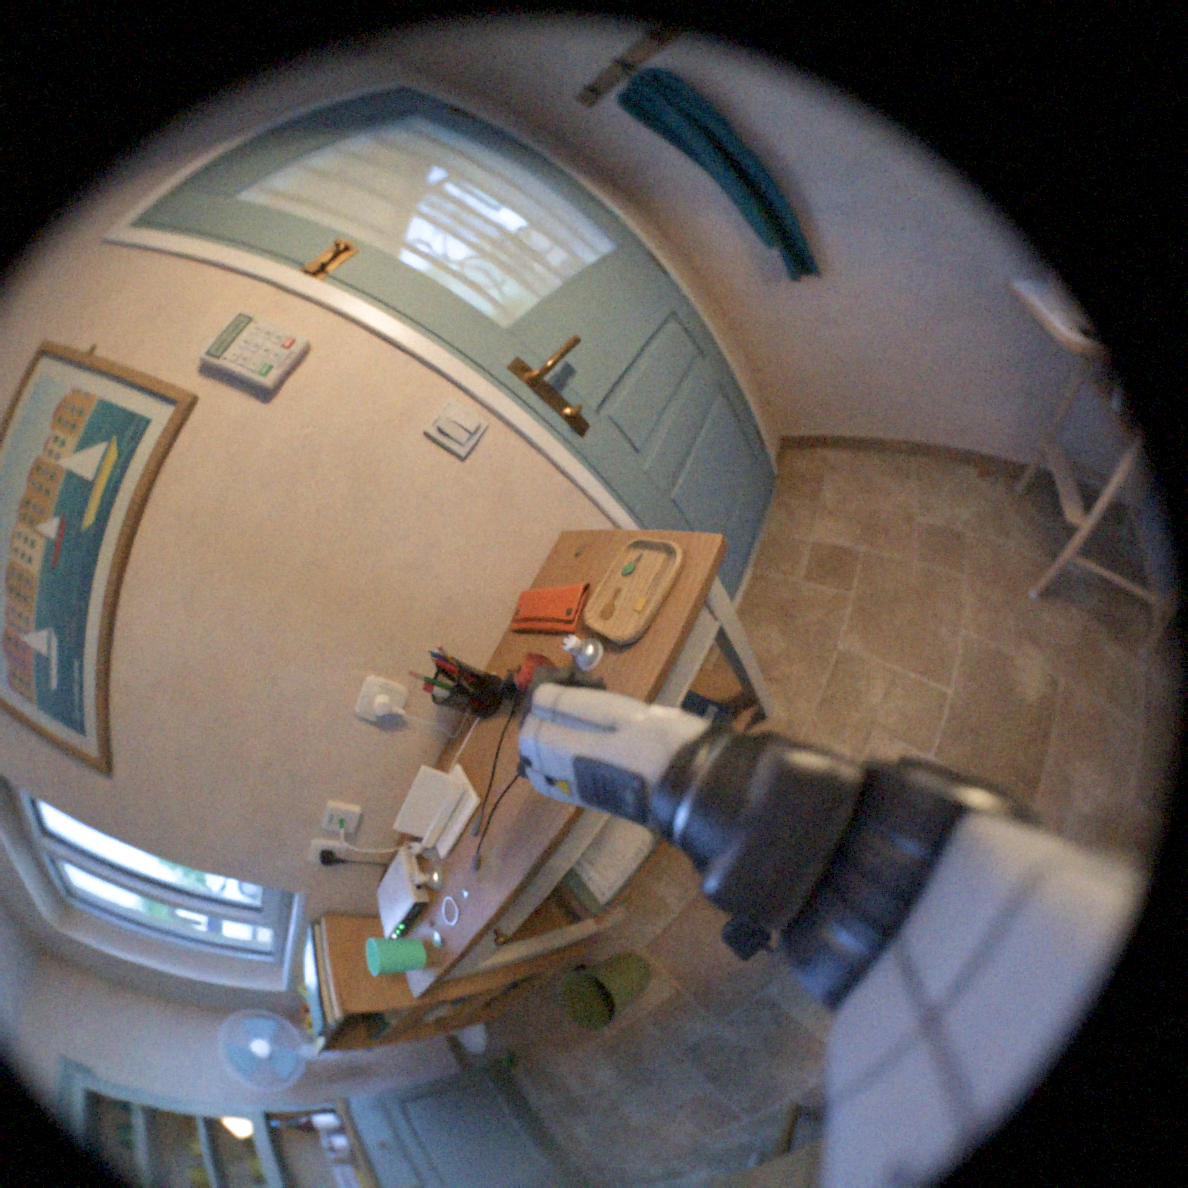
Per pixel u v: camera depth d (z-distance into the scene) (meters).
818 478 0.819
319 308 0.211
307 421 0.302
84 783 0.187
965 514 0.298
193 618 0.307
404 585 0.482
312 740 0.479
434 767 0.619
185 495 0.239
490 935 0.427
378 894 0.549
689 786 0.099
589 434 0.536
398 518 0.437
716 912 0.676
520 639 0.546
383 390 0.337
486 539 0.524
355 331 0.264
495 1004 0.951
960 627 0.344
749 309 0.464
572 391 0.479
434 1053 0.878
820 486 0.810
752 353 0.639
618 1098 0.420
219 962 0.516
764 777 0.075
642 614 0.354
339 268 0.179
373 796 0.581
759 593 0.961
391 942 0.397
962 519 0.312
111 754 0.237
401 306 0.272
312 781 0.500
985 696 0.251
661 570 0.353
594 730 0.141
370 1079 0.559
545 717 0.159
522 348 0.398
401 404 0.361
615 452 0.581
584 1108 0.440
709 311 0.520
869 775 0.055
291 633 0.409
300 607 0.404
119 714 0.245
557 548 0.568
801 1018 0.296
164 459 0.193
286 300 0.173
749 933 0.101
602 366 0.480
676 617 0.322
